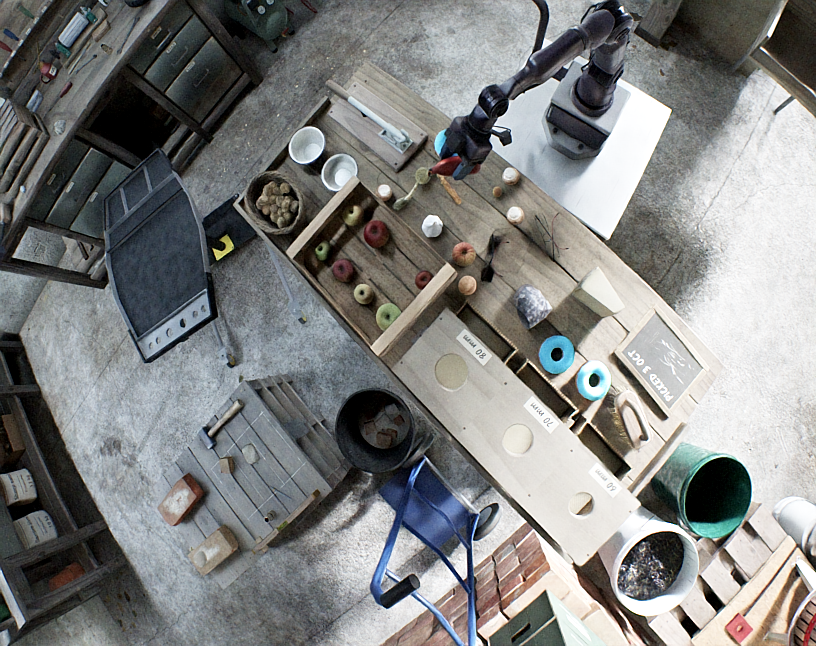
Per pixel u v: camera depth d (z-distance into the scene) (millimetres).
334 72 2204
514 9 1943
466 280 993
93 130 1755
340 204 1136
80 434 2357
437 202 1087
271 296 2077
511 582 1225
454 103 1957
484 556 1555
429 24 2079
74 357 2476
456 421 839
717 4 1351
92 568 1901
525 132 1186
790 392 1232
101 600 2110
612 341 892
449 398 852
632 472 818
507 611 1117
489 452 806
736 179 1460
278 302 2059
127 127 2418
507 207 1028
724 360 1374
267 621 1777
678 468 1212
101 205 2018
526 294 928
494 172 1053
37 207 1691
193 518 1523
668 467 1280
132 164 2031
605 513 704
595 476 727
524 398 804
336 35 2251
